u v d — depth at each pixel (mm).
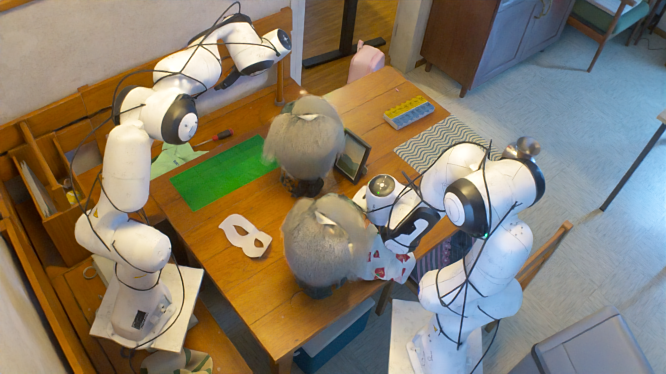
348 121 2103
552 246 1738
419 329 1521
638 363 1400
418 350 1439
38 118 1885
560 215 2824
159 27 2055
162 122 1154
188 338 1771
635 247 2711
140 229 1235
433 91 3430
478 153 1075
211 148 2350
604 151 3186
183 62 1209
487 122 3274
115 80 2022
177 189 1820
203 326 1804
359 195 1520
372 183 1375
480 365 1463
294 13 2483
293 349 1491
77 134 2056
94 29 1869
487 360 2258
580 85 3612
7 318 983
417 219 1217
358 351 2255
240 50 1458
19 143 1896
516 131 3240
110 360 1694
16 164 1861
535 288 2513
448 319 1302
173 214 1754
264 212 1787
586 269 2601
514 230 998
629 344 1437
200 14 2146
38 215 2047
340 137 1663
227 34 1448
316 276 1402
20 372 835
